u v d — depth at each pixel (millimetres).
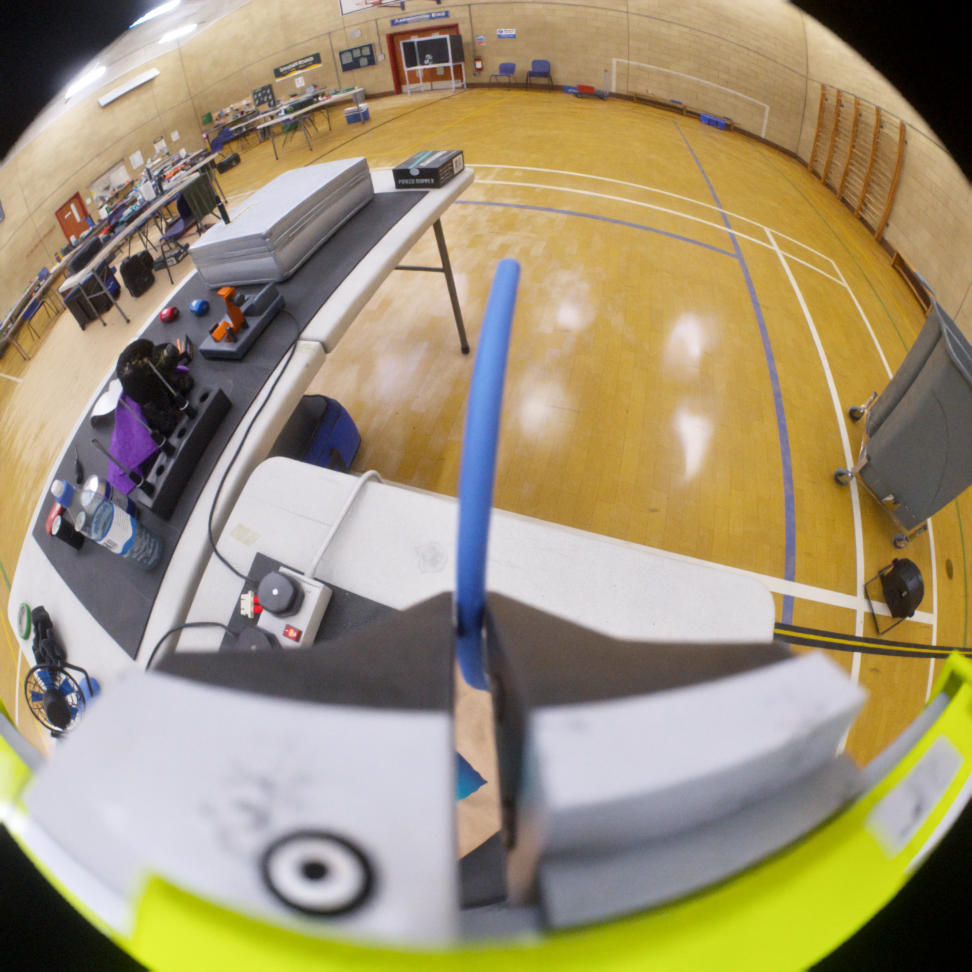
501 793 52
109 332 2304
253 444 590
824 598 1069
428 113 4433
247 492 549
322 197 777
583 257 1955
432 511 516
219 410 599
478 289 1849
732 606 430
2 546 1421
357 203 917
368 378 1624
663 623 432
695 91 4532
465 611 84
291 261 778
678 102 4872
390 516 517
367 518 518
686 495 1298
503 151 2985
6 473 1783
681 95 4811
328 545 491
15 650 1062
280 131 5992
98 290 2313
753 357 1581
